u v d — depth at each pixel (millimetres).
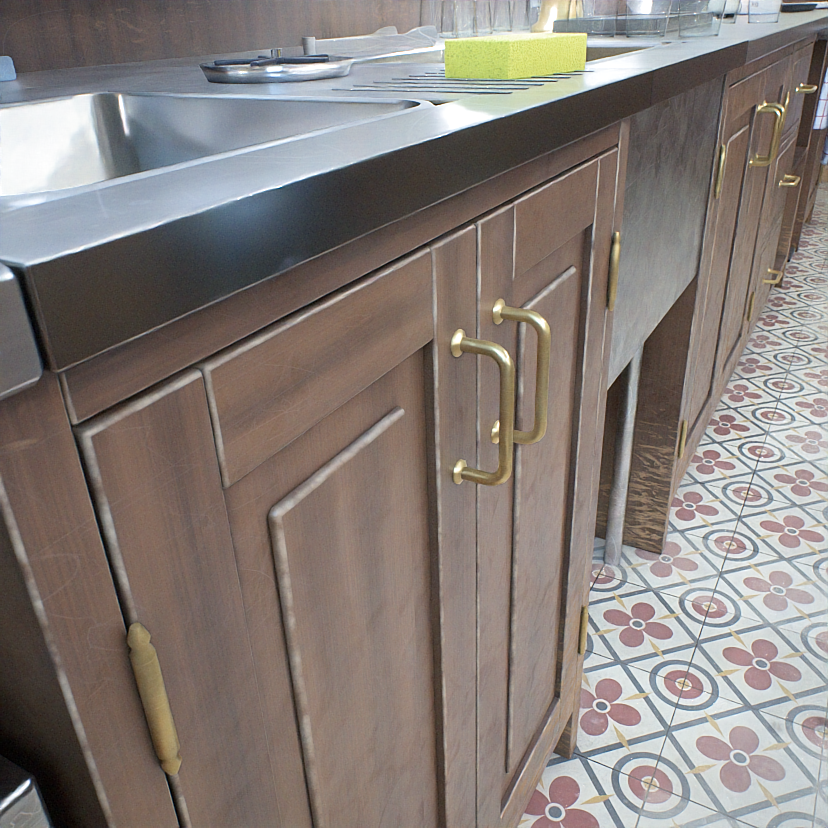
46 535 253
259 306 324
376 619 483
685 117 959
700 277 1260
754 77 1336
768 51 1280
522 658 795
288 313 343
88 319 227
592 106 574
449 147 396
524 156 482
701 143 1076
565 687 988
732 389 2136
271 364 338
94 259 224
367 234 349
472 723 684
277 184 289
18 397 234
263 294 325
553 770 1097
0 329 203
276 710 414
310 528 396
